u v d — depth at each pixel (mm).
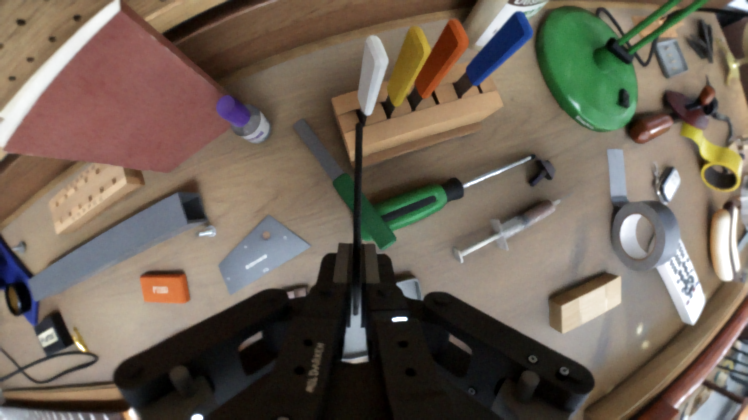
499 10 191
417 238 267
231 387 70
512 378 63
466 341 75
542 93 270
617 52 213
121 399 243
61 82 83
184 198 237
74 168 246
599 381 285
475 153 268
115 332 254
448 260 269
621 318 283
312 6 201
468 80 184
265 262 259
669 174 270
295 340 64
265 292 88
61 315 247
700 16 287
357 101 202
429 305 87
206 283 259
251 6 177
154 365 53
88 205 221
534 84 269
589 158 274
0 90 91
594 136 274
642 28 173
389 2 226
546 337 277
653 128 245
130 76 116
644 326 286
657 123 246
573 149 273
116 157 168
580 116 257
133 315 255
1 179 168
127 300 254
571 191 274
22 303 216
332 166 242
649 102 279
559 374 54
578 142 273
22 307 215
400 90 151
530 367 60
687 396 216
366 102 154
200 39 184
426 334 87
